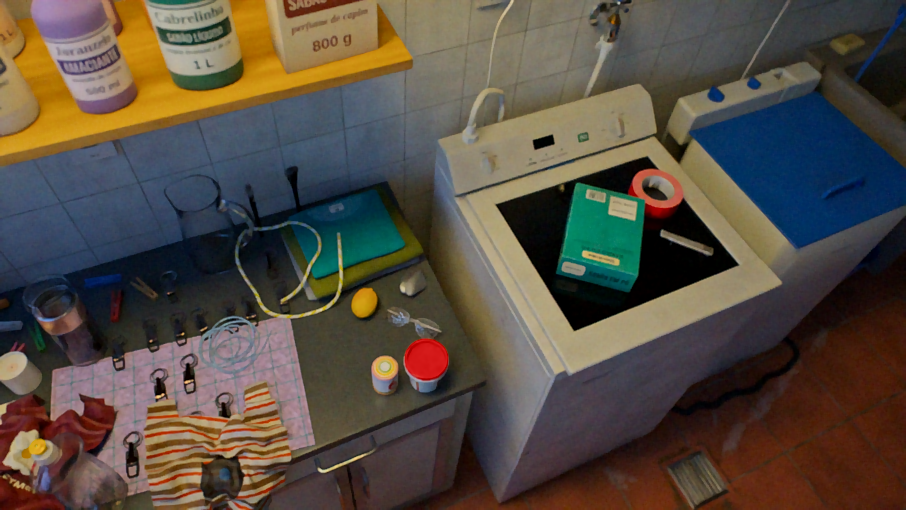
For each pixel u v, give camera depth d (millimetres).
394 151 1561
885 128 1843
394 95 1424
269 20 919
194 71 876
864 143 1775
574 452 1853
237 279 1420
